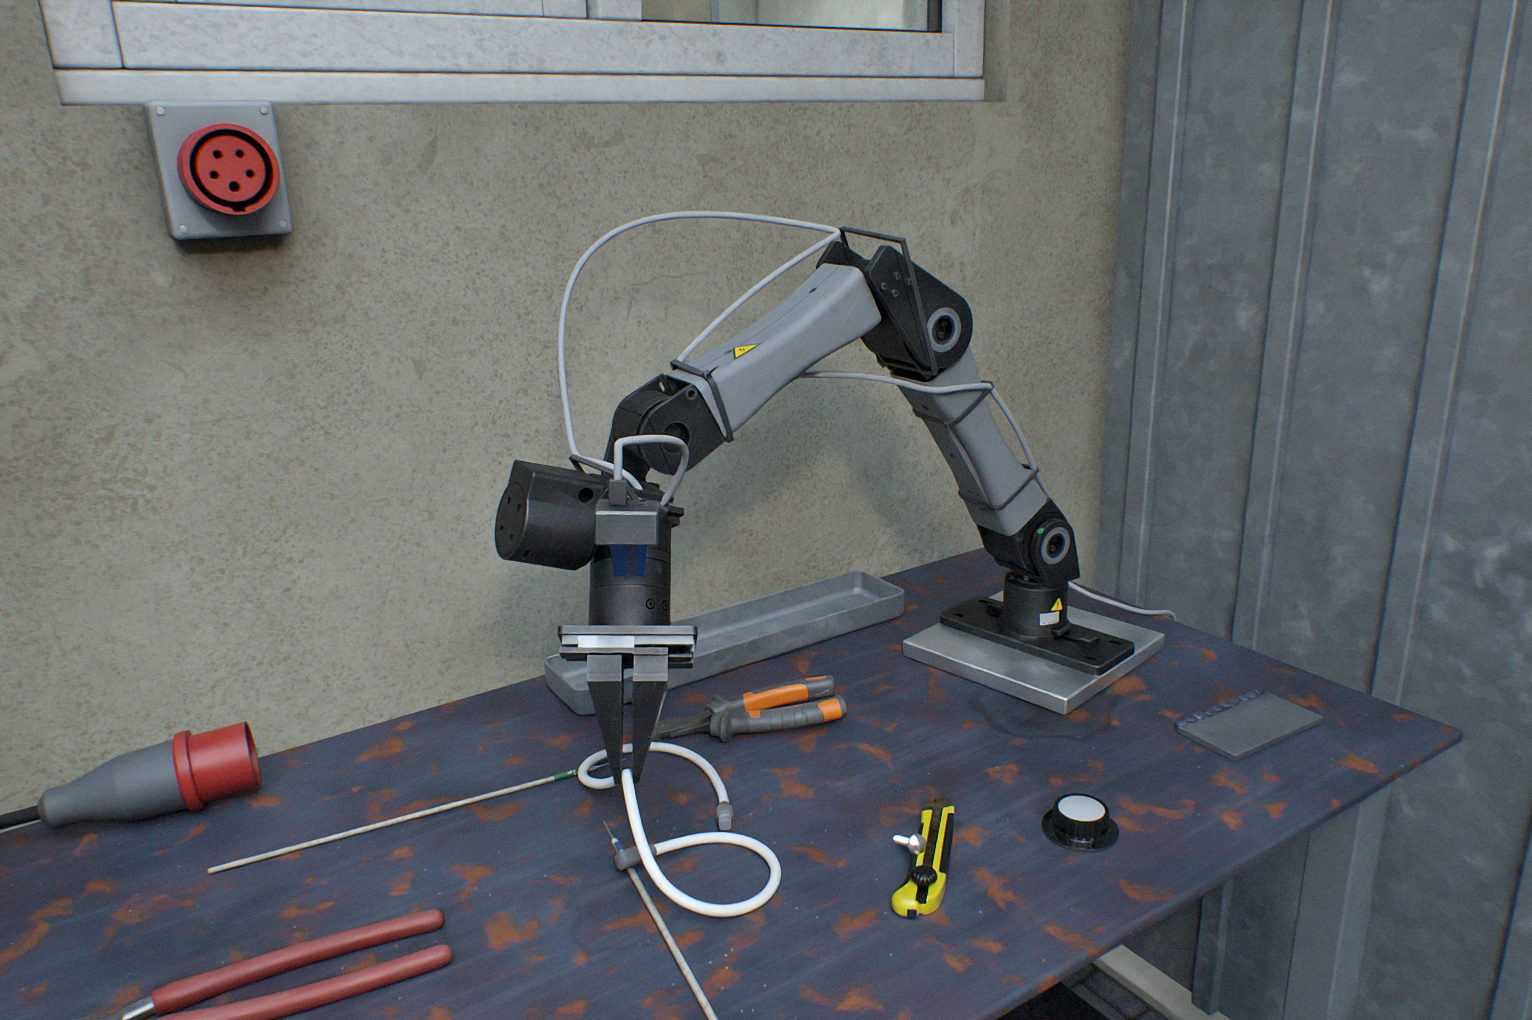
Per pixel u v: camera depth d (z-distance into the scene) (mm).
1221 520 1474
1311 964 1052
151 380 914
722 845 833
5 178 828
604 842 841
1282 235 1300
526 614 1161
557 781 926
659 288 1152
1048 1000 1438
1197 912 1645
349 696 1076
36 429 878
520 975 707
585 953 724
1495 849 1255
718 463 1248
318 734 1068
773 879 780
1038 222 1431
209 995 692
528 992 692
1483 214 1122
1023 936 727
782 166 1198
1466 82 1125
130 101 892
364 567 1052
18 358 860
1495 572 1196
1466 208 1129
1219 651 1121
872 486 1385
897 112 1264
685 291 1170
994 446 990
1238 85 1331
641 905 769
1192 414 1478
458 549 1101
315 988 682
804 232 1235
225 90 926
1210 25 1346
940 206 1334
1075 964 705
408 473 1053
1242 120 1336
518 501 789
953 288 1378
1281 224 1299
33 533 895
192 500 954
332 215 960
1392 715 987
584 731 1005
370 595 1062
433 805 897
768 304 1232
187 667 986
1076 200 1459
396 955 728
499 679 1162
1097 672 1038
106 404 901
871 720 1008
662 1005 678
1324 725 974
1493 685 1221
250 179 849
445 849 839
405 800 905
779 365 847
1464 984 1318
